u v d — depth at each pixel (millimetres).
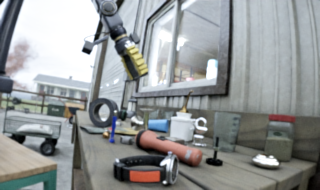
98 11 402
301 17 515
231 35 831
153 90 1606
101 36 7378
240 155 471
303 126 454
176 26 1487
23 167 293
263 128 582
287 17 568
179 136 637
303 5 505
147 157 274
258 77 674
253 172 315
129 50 404
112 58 4859
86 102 9056
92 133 533
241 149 573
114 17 394
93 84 6823
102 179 212
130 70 450
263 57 661
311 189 416
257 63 685
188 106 1086
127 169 211
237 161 396
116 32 397
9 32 377
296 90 510
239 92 755
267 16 652
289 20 549
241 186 236
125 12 4415
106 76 5367
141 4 2426
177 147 349
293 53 528
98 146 383
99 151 343
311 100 473
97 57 7311
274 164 327
